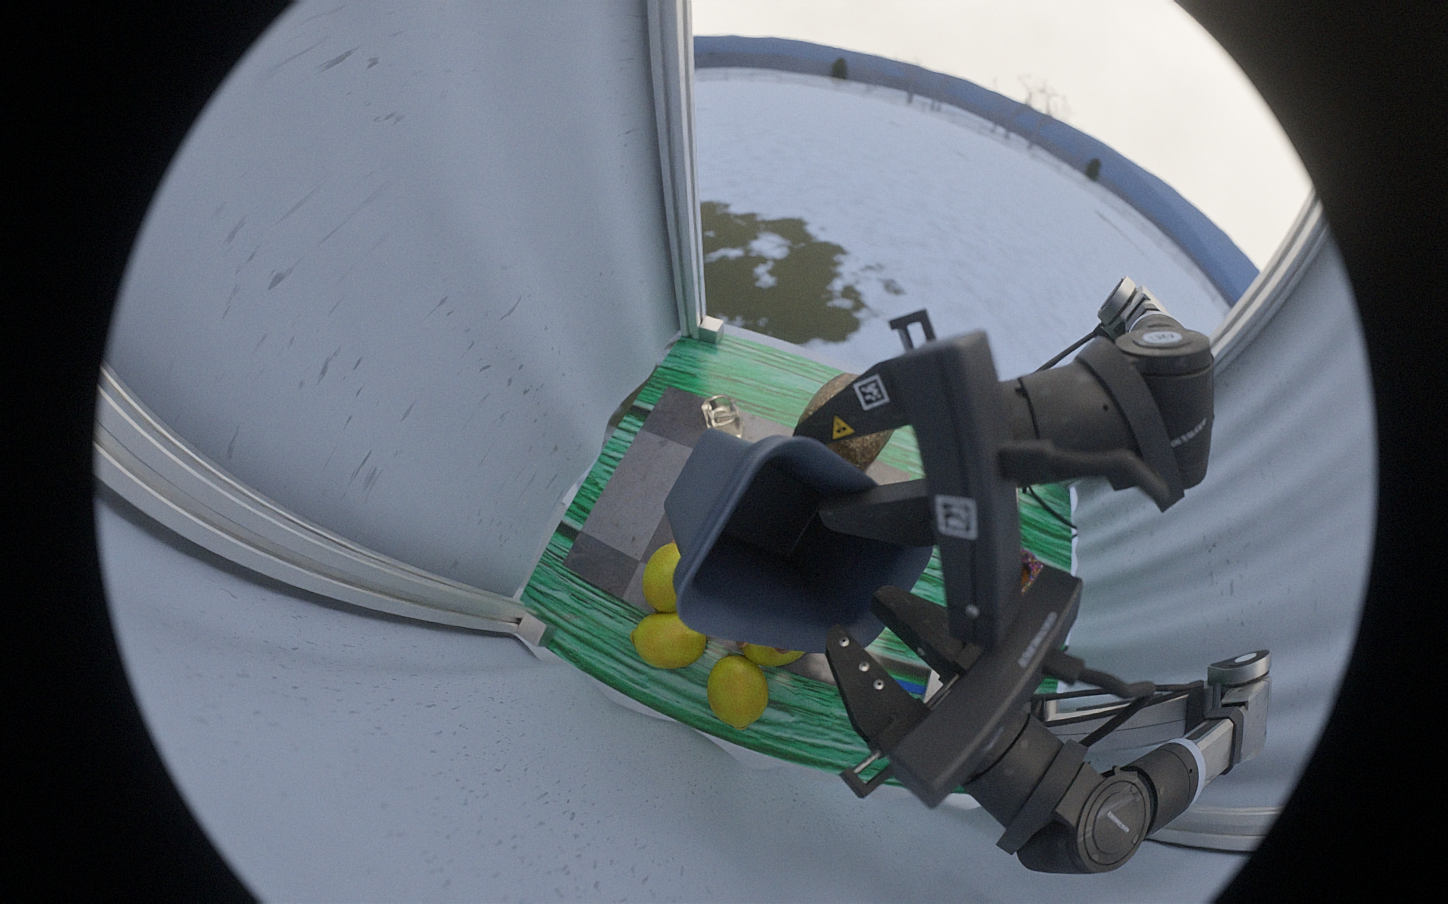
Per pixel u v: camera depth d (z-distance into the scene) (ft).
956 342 0.281
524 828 0.336
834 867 0.482
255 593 0.241
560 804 0.460
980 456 0.303
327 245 0.333
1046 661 0.340
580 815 0.444
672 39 0.697
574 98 0.698
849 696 0.573
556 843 0.330
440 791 0.296
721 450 0.832
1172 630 0.682
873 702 0.552
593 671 1.397
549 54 0.501
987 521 0.323
